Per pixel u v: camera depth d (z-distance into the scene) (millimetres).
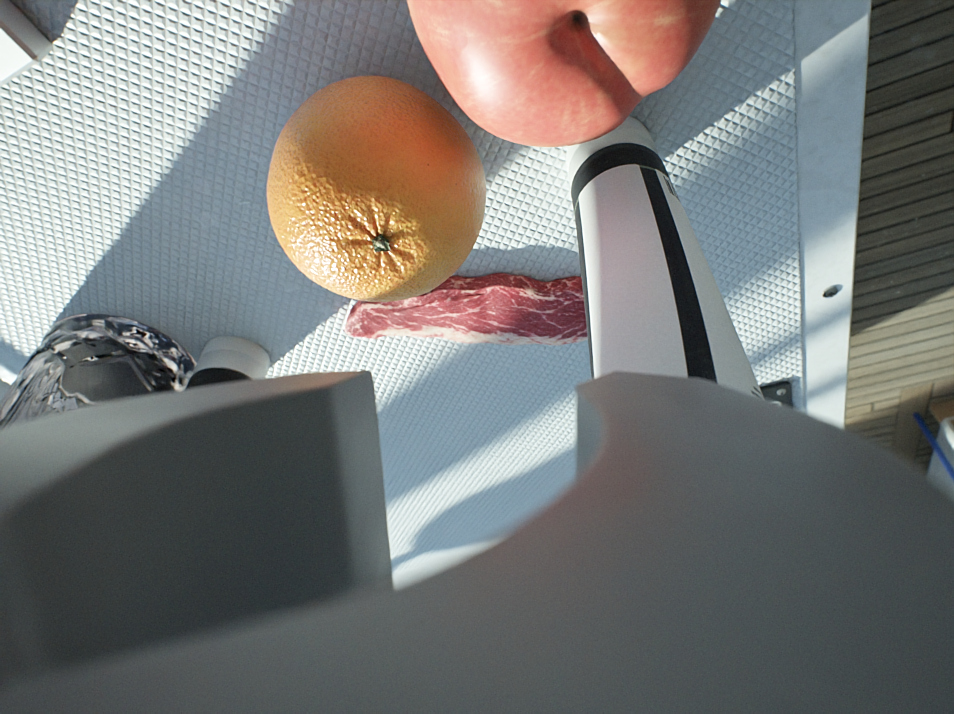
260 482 68
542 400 365
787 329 323
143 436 52
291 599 74
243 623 67
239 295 297
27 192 251
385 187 176
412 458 410
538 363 340
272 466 70
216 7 201
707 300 168
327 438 78
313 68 216
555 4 136
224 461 63
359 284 196
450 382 350
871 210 1282
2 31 192
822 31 212
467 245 205
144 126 231
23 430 54
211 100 224
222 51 211
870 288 1450
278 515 71
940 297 1478
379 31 208
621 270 172
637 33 140
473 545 515
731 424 53
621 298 166
